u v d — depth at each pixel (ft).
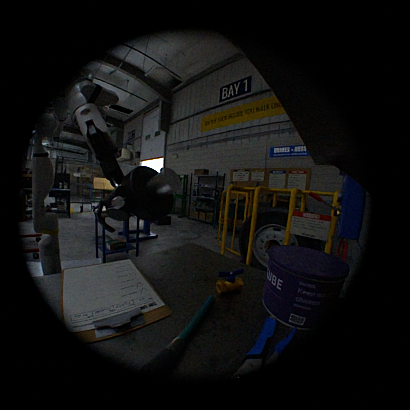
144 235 12.129
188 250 2.354
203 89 20.038
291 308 0.982
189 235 13.105
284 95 0.437
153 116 28.652
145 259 1.941
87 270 1.496
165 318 1.044
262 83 14.479
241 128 15.926
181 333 0.863
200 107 20.597
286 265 1.021
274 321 0.974
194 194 19.938
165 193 0.862
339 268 0.972
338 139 0.671
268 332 0.879
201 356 0.771
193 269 1.798
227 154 17.724
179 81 16.718
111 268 1.608
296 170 12.746
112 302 1.113
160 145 26.932
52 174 1.864
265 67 0.334
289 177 13.168
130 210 0.836
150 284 1.421
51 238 1.985
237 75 16.372
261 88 14.588
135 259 1.912
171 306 1.173
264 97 14.403
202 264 1.940
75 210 19.415
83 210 19.970
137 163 33.876
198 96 20.718
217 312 1.143
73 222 13.657
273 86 0.404
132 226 14.455
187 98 22.403
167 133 25.862
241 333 0.947
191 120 21.765
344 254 1.962
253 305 1.236
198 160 20.941
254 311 1.164
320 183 11.542
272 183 14.235
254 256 7.027
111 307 1.059
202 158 20.427
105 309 1.028
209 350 0.814
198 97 20.722
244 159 16.263
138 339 0.842
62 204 15.066
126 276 1.497
